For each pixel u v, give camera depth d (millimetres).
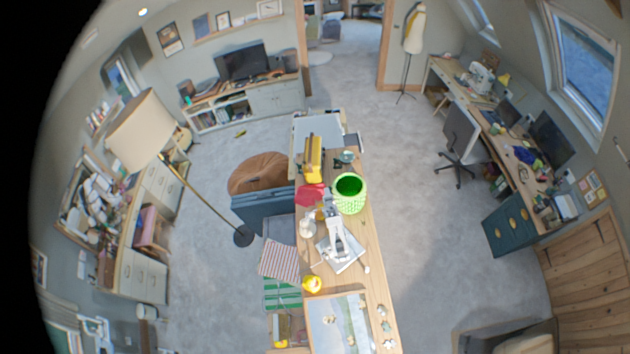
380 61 2555
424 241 1954
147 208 1356
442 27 2085
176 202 1793
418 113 2834
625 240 821
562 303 1524
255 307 1552
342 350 727
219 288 1573
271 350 1035
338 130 1405
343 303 814
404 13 1884
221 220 1872
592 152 1052
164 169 1567
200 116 2153
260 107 2376
